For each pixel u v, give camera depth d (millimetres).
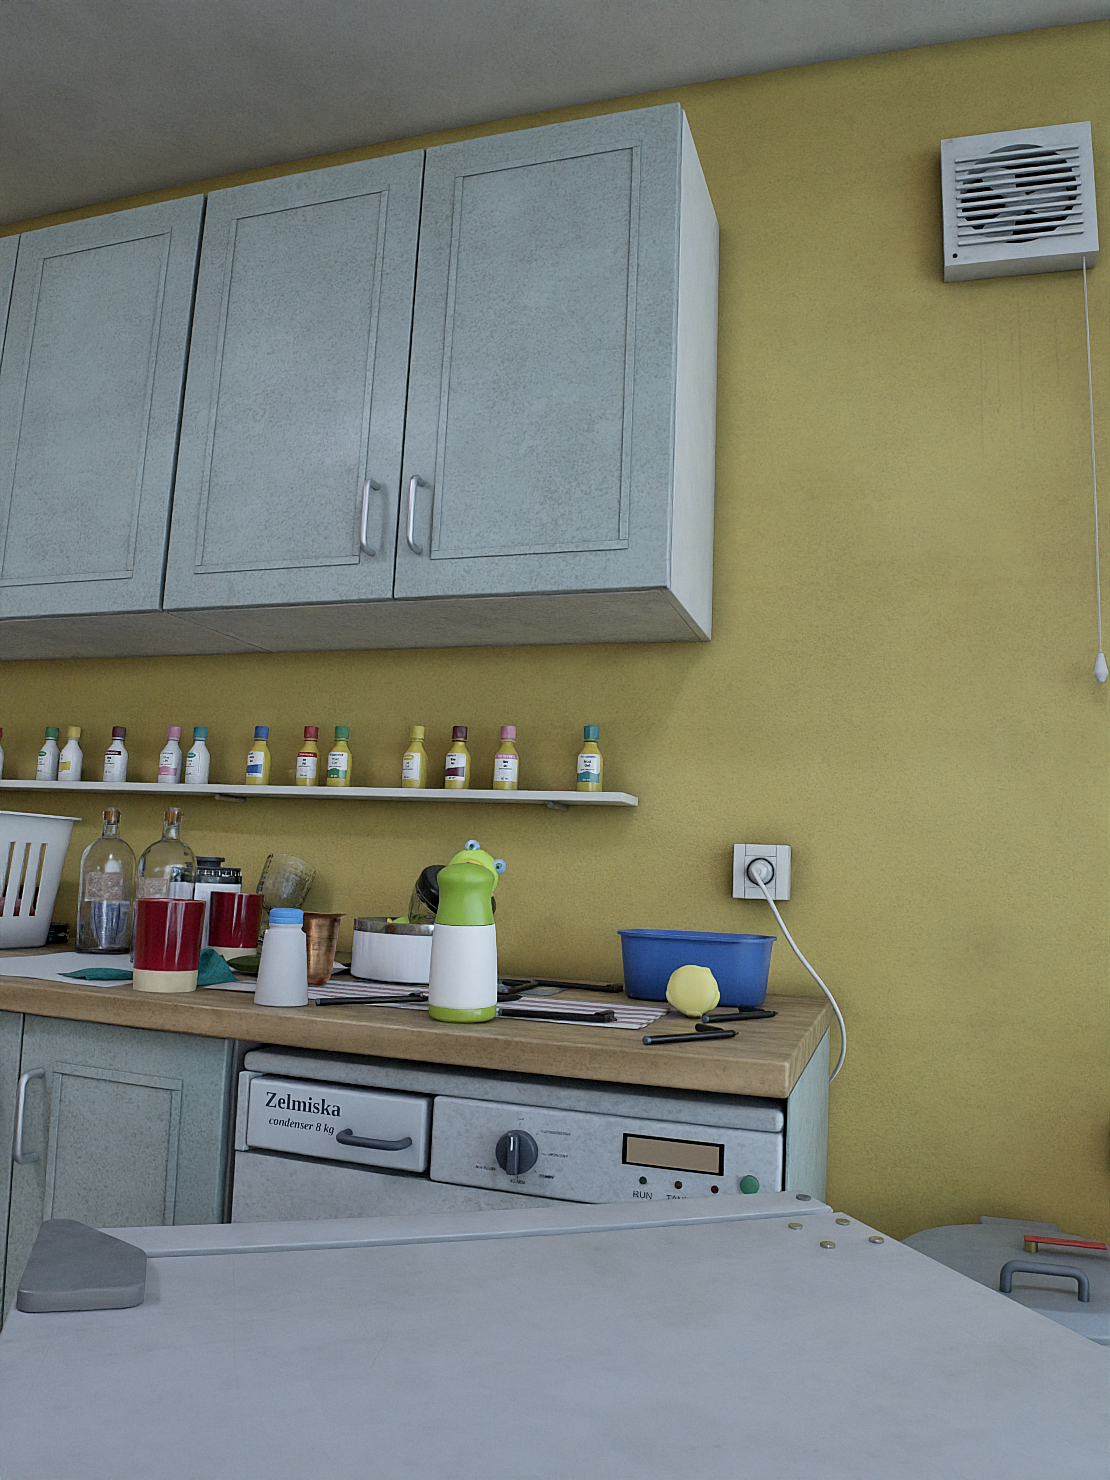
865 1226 647
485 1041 1075
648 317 1455
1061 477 1561
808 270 1727
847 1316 507
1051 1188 1438
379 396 1573
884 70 1732
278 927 1225
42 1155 1250
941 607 1591
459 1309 499
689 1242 609
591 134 1523
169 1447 362
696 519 1576
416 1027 1103
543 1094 1074
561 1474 360
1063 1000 1467
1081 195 1555
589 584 1429
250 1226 600
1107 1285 1147
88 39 1771
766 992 1595
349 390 1591
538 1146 1064
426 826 1805
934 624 1591
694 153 1577
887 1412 411
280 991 1205
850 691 1616
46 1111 1256
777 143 1774
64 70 1846
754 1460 373
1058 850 1495
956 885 1532
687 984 1273
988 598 1571
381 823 1832
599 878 1699
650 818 1687
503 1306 505
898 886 1557
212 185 2152
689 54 1769
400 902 1801
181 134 2019
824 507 1667
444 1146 1094
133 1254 518
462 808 1789
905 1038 1525
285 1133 1151
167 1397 398
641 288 1464
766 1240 616
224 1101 1187
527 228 1534
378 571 1532
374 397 1575
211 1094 1188
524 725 1774
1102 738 1496
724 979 1394
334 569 1556
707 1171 1008
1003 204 1638
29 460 1777
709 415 1682
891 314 1674
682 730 1690
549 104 1908
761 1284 547
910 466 1633
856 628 1626
